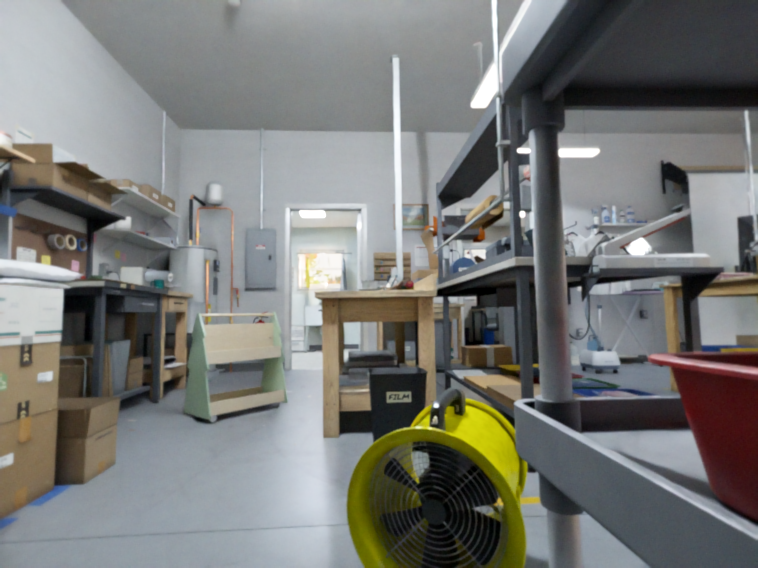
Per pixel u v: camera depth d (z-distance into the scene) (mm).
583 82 385
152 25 3367
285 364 5037
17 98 2694
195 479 1698
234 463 1873
